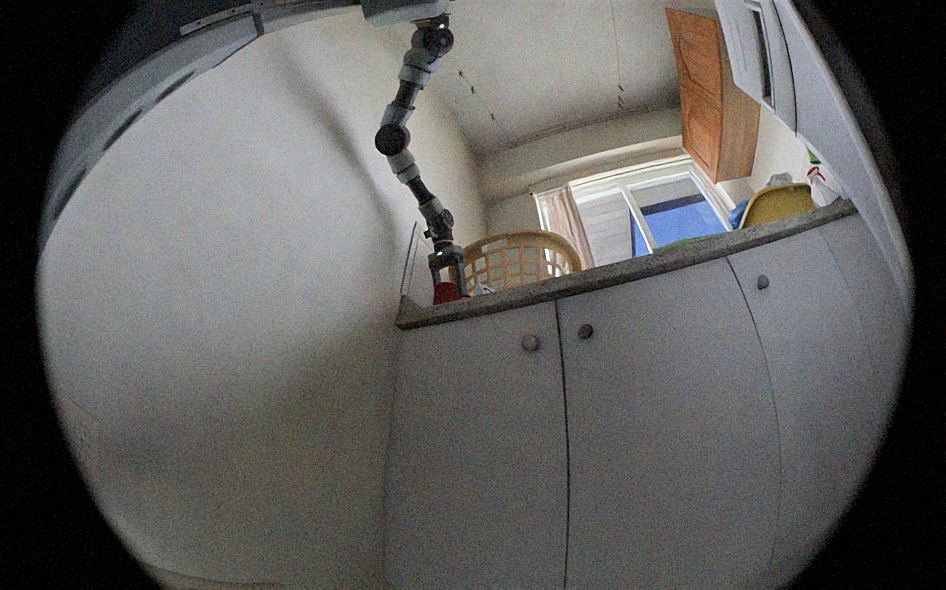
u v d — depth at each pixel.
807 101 0.086
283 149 0.503
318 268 0.569
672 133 1.299
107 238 0.129
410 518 0.472
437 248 0.871
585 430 0.449
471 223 1.538
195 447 0.213
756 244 0.424
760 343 0.343
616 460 0.390
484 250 1.630
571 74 1.388
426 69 0.617
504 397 0.558
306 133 0.573
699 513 0.248
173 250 0.258
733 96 0.662
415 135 1.148
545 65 1.360
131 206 0.172
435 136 1.357
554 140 1.739
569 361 0.538
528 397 0.536
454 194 1.411
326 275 0.588
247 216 0.411
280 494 0.314
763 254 0.406
